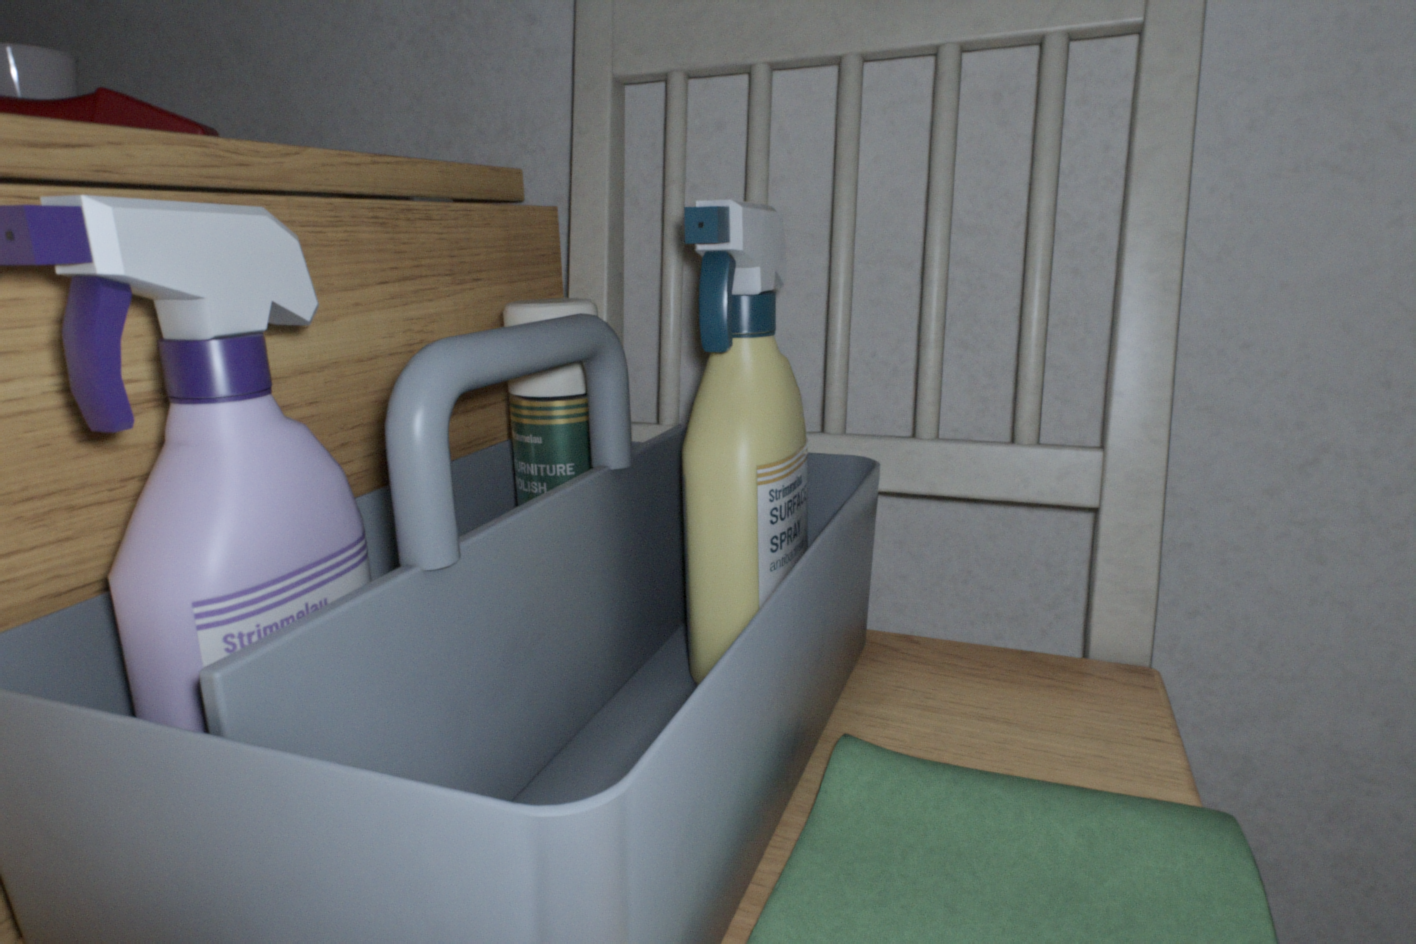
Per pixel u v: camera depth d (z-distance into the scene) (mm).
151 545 300
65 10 847
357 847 237
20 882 305
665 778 243
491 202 689
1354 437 558
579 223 621
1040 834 349
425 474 322
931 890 331
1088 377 604
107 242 271
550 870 215
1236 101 538
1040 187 521
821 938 309
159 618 297
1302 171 535
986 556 658
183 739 250
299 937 258
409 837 228
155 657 302
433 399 321
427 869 229
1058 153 519
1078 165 576
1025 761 426
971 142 595
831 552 413
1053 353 608
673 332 612
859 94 556
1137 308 501
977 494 546
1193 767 641
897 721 463
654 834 241
